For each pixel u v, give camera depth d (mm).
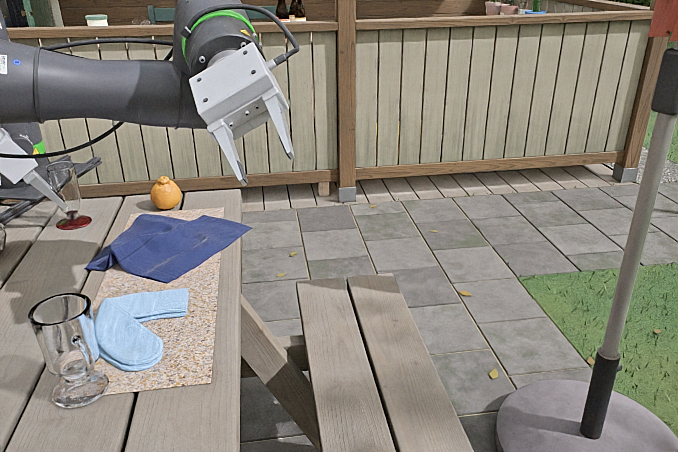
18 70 800
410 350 1378
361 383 1277
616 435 1610
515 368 1989
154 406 803
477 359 2035
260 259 2691
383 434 1144
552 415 1682
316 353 1371
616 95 3288
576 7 3902
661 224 2983
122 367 865
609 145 3419
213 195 1475
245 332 1371
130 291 1065
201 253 1173
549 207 3191
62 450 736
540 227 2966
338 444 1123
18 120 839
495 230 2943
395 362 1339
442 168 3309
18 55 807
